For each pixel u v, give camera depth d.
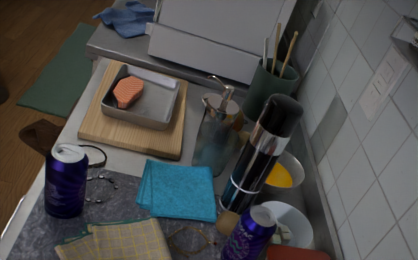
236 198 0.738
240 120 0.938
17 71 2.225
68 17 2.923
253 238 0.603
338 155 0.805
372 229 0.633
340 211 0.745
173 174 0.786
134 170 0.769
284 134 0.646
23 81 2.175
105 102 0.856
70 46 2.590
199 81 1.115
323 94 0.953
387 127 0.659
